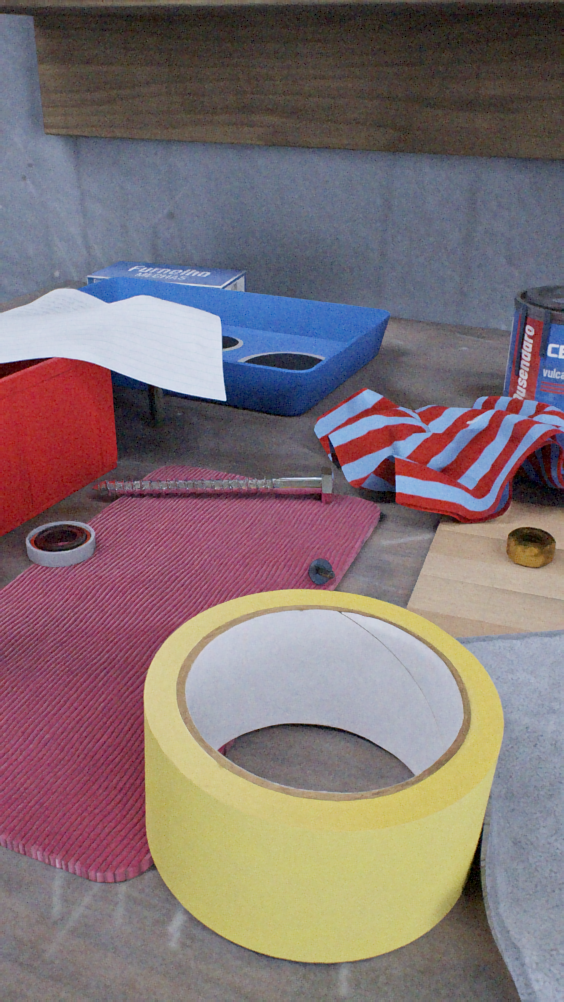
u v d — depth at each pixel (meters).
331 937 0.220
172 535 0.418
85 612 0.359
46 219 0.904
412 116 0.707
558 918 0.230
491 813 0.250
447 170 0.735
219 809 0.210
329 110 0.730
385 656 0.280
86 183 0.869
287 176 0.789
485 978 0.223
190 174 0.824
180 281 0.778
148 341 0.475
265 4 0.594
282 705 0.297
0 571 0.395
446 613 0.362
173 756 0.220
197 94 0.767
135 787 0.274
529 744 0.292
